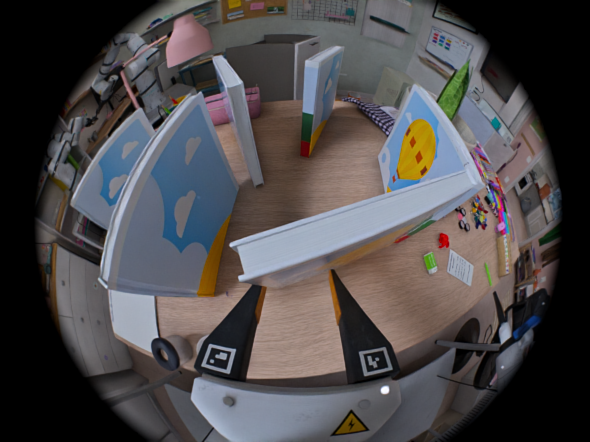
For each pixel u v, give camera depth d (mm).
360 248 125
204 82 1225
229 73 163
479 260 296
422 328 248
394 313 263
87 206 133
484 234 325
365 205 95
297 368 228
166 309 248
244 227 313
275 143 388
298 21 801
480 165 437
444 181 106
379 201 96
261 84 975
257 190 341
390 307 267
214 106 358
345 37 979
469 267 289
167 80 849
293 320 260
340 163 372
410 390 527
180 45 140
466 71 106
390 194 95
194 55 184
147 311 234
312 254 82
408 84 1094
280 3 540
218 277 279
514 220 1277
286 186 345
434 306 263
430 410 380
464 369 624
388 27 685
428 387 507
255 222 317
